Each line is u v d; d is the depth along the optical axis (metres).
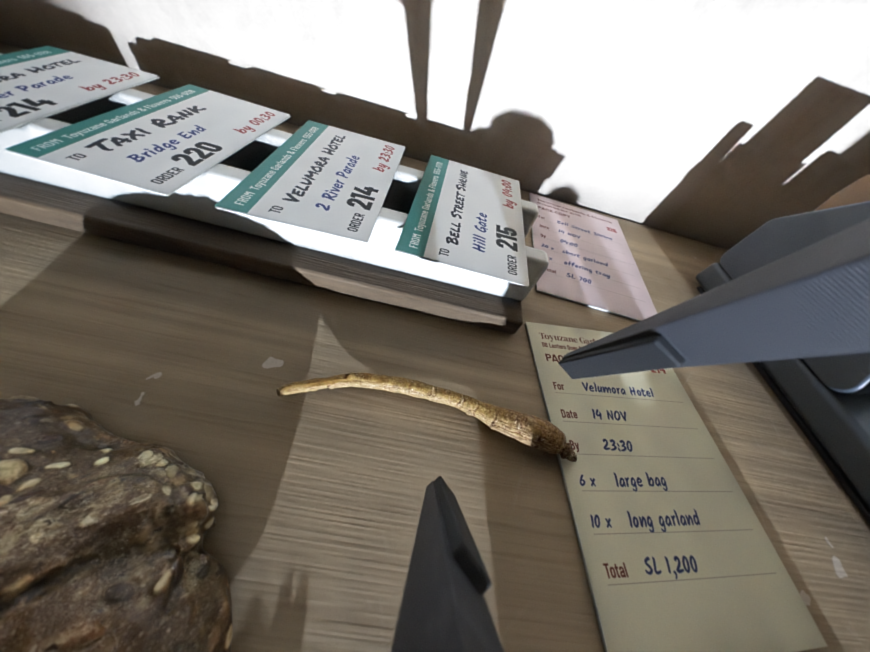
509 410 0.116
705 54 0.182
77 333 0.107
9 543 0.054
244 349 0.117
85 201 0.131
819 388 0.152
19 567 0.053
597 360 0.060
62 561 0.056
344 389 0.116
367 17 0.189
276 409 0.106
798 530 0.121
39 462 0.070
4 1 0.206
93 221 0.126
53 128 0.112
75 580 0.057
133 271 0.127
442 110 0.226
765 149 0.217
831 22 0.164
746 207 0.253
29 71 0.131
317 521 0.089
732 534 0.112
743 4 0.163
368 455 0.103
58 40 0.221
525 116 0.221
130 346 0.108
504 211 0.147
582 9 0.174
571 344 0.156
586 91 0.204
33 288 0.113
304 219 0.110
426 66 0.205
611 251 0.226
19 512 0.058
